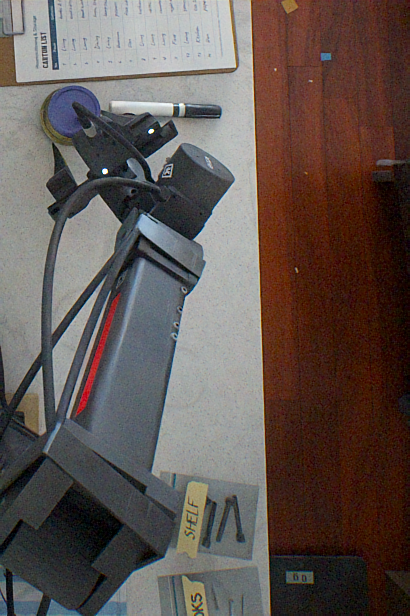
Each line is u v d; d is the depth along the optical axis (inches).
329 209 64.41
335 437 62.19
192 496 31.99
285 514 61.47
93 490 15.98
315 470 61.88
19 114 34.46
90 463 16.32
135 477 16.77
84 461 16.28
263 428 32.85
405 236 58.03
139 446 17.68
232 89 34.61
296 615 59.68
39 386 33.04
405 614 57.70
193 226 25.71
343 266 63.84
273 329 63.21
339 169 64.81
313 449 62.08
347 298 63.53
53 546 17.30
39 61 34.57
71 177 31.16
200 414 32.91
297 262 63.87
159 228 23.87
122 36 34.71
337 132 65.19
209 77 34.67
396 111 65.41
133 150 26.10
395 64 65.91
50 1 34.90
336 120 65.31
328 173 64.77
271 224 64.25
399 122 65.30
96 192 30.23
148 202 26.80
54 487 16.81
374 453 62.05
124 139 26.00
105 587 17.09
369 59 65.95
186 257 23.52
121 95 34.57
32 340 33.27
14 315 33.39
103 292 20.11
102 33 34.73
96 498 15.95
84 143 26.99
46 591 17.49
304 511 61.50
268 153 64.96
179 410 32.93
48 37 34.70
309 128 65.23
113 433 17.63
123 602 31.95
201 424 32.86
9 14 34.80
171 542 32.26
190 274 23.23
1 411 27.87
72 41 34.68
